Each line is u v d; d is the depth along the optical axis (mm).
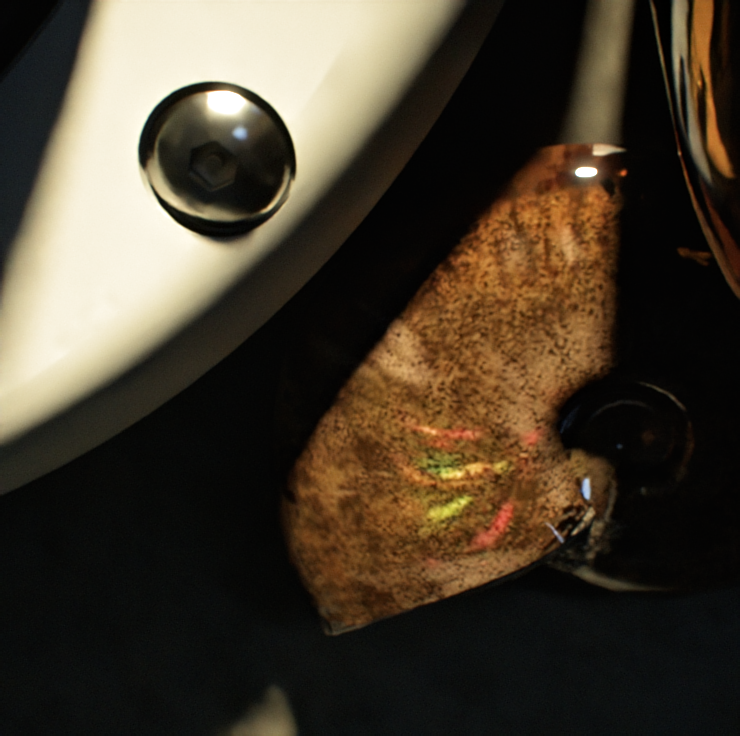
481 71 135
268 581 152
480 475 133
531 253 130
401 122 121
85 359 126
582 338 130
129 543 152
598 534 136
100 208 122
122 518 151
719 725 152
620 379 131
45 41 119
